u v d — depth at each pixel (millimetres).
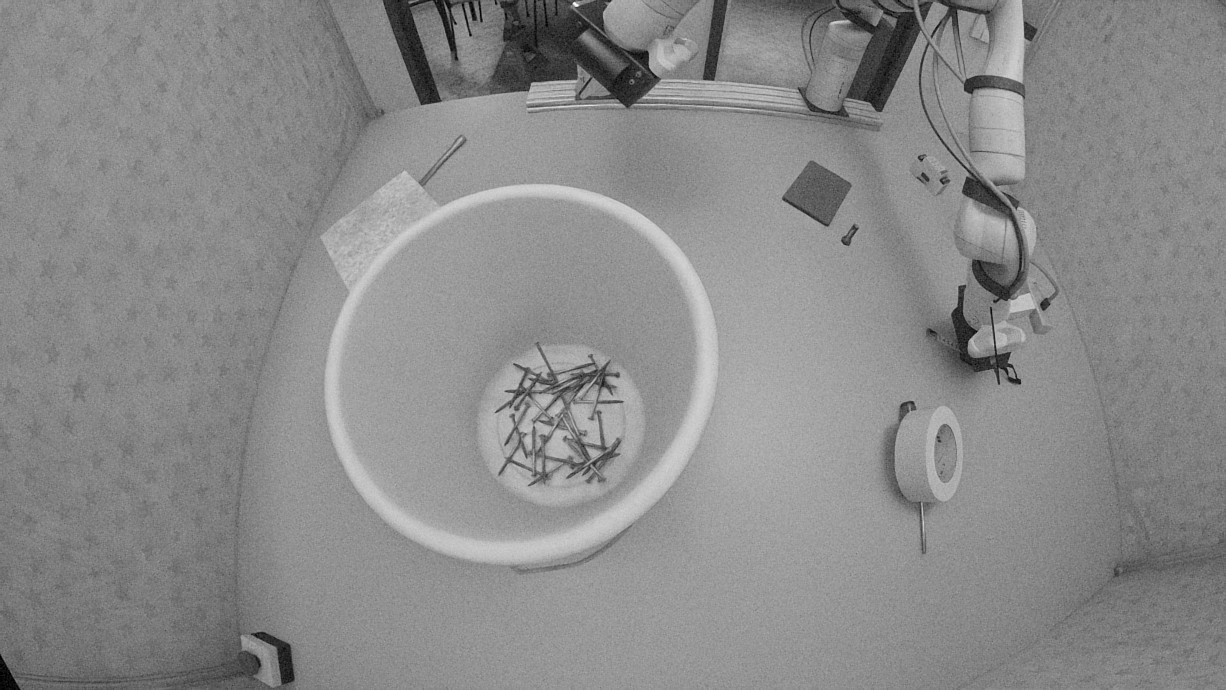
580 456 477
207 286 401
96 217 174
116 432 207
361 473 224
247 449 465
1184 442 259
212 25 277
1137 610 185
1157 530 272
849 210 701
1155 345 368
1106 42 327
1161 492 292
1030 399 531
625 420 520
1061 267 649
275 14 407
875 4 445
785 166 746
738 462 500
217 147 380
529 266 410
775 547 450
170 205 307
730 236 660
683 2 318
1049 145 619
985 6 243
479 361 487
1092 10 320
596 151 747
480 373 499
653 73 398
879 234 678
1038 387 541
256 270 516
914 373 556
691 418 248
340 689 317
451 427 428
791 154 765
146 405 269
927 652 360
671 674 376
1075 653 219
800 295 613
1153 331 374
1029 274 662
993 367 437
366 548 425
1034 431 503
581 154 743
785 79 2370
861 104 836
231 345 456
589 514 247
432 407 395
